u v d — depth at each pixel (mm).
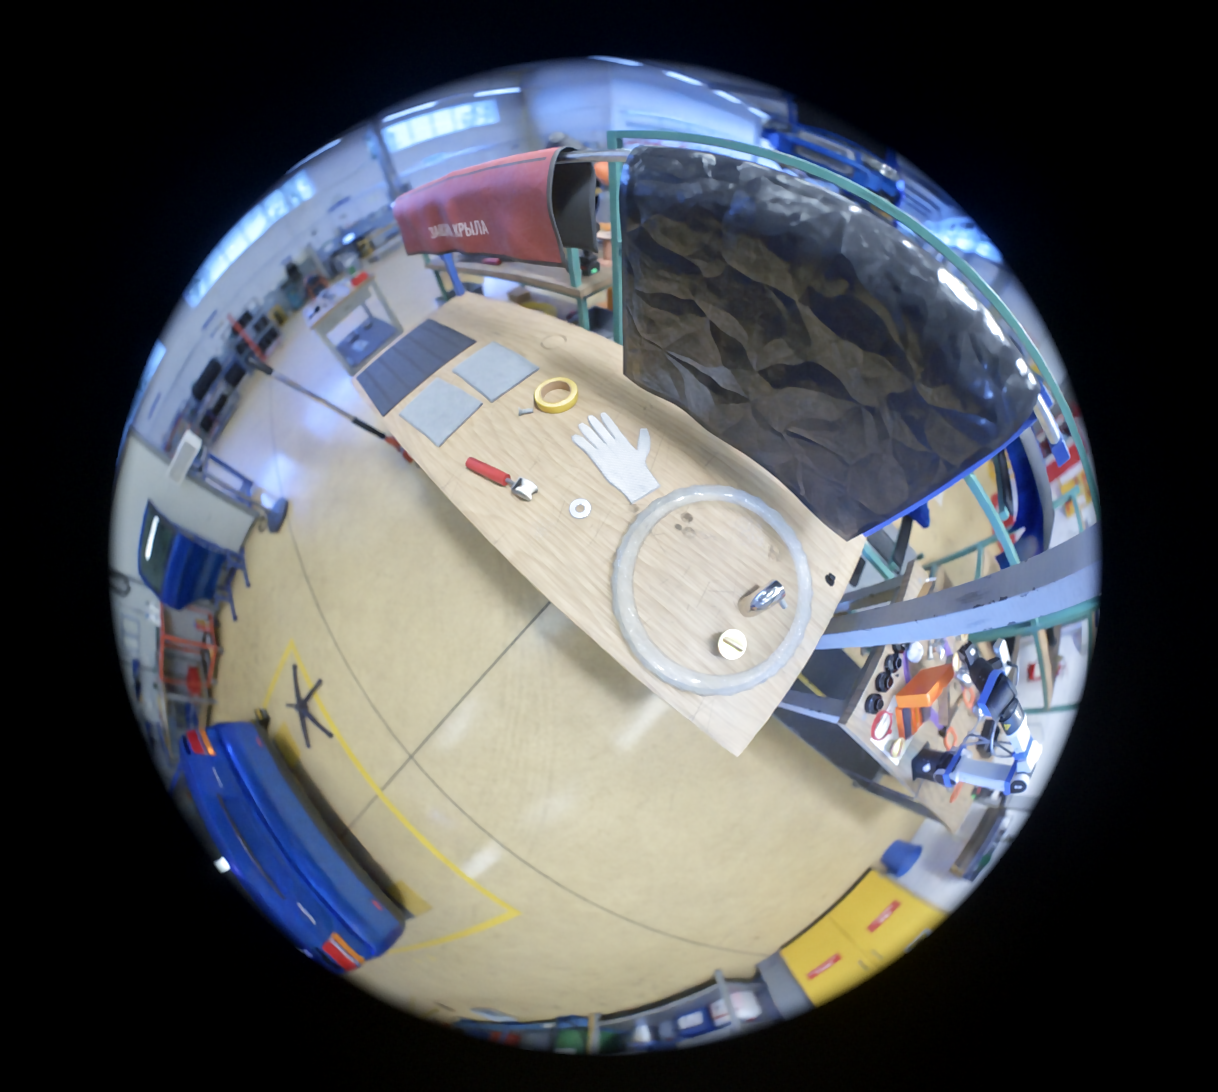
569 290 869
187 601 863
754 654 533
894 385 215
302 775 1113
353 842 992
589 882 1015
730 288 278
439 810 1140
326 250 3335
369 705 1301
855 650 1295
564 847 1091
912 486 281
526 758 1239
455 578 1486
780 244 178
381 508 1625
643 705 1298
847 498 401
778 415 402
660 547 596
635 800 1166
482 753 1245
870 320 179
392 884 891
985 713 201
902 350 173
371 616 1442
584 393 710
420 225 408
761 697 510
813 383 311
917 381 183
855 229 106
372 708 1297
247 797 416
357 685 1332
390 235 4745
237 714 1183
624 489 623
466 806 1155
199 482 882
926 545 1426
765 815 1086
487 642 1396
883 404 246
